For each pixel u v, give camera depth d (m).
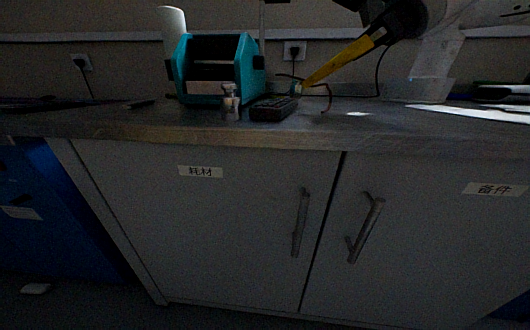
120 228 0.394
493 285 0.354
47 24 0.789
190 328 0.566
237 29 0.723
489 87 0.502
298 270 0.402
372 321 0.492
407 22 0.234
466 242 0.302
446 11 0.223
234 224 0.343
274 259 0.390
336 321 0.529
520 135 0.194
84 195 0.347
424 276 0.363
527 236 0.281
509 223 0.272
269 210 0.314
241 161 0.267
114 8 0.732
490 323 0.504
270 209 0.312
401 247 0.326
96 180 0.322
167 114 0.289
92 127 0.230
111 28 0.770
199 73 0.350
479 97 0.525
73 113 0.288
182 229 0.370
